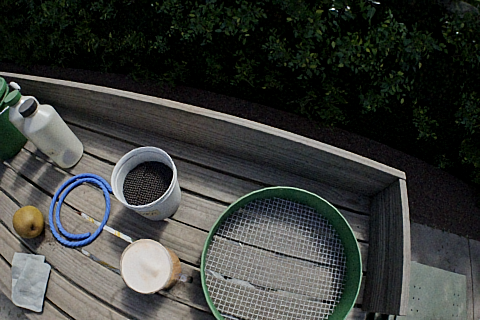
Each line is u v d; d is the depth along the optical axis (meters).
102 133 0.521
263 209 0.441
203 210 0.430
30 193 0.398
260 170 0.490
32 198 0.393
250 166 0.493
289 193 0.415
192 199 0.441
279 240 0.409
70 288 0.310
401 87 1.098
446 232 1.253
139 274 0.278
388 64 1.038
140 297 0.327
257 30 1.159
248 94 1.708
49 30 1.448
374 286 0.329
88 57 1.754
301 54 1.188
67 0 1.074
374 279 0.339
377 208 0.423
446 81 0.918
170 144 0.509
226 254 0.387
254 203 0.447
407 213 0.329
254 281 0.364
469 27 0.573
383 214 0.392
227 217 0.407
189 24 1.169
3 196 0.379
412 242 1.211
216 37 1.261
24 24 1.394
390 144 1.645
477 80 0.794
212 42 1.308
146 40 1.409
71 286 0.312
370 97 1.184
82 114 0.545
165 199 0.333
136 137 0.512
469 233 1.248
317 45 1.130
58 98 0.515
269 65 1.367
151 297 0.330
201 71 1.607
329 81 1.296
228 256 0.368
